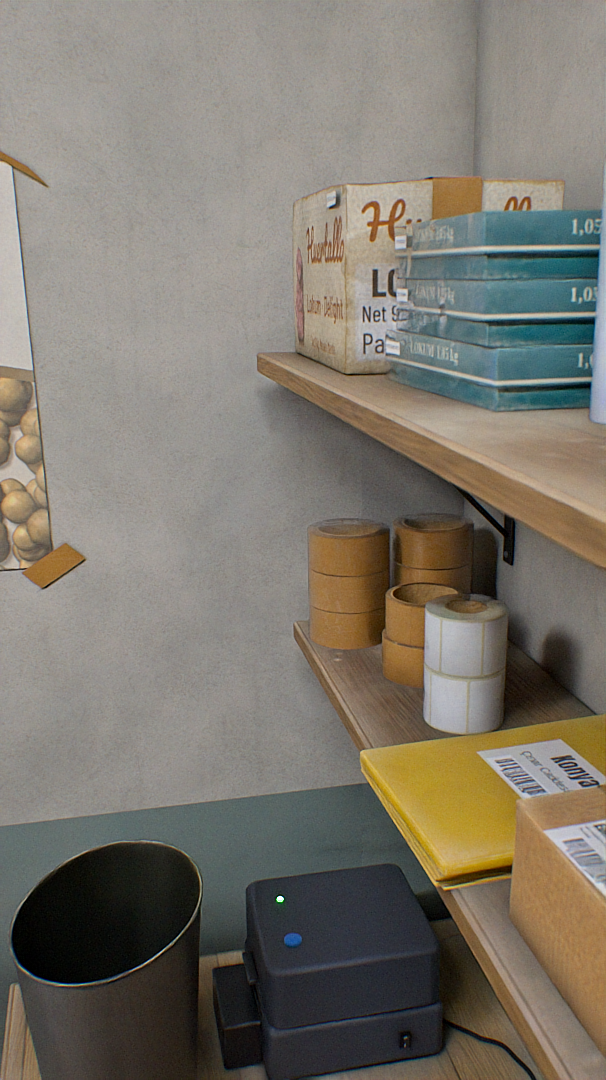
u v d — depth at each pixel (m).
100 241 1.236
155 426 1.309
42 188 1.208
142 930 1.272
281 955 1.243
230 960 1.489
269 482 1.360
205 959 1.492
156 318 1.274
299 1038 1.242
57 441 1.288
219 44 1.207
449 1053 1.307
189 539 1.358
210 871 1.496
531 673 1.177
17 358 1.250
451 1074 1.273
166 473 1.328
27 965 1.139
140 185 1.229
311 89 1.241
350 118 1.260
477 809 0.831
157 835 1.463
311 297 1.109
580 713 1.069
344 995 1.239
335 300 0.984
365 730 1.038
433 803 0.842
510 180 0.944
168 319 1.277
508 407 0.709
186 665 1.404
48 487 1.301
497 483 0.522
